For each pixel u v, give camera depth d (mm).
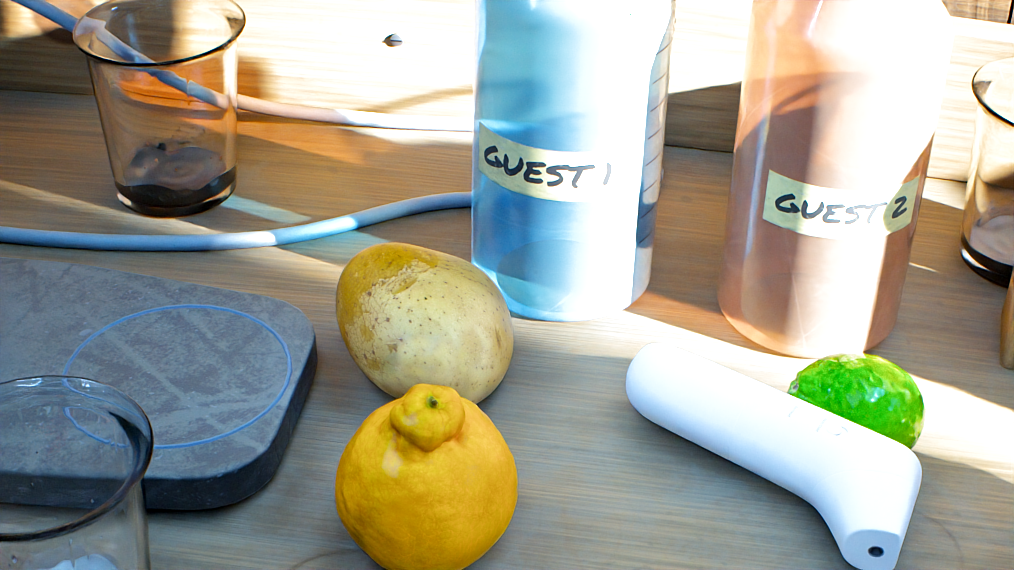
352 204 841
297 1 861
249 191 847
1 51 904
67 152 873
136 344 708
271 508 674
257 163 868
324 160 872
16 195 840
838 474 655
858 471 652
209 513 671
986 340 779
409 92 893
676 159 885
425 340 677
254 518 670
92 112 905
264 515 671
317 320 768
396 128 897
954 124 859
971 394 748
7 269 747
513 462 637
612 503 684
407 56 877
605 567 657
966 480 704
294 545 659
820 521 682
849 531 643
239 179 856
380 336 685
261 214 832
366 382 736
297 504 677
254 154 874
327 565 652
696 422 688
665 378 692
